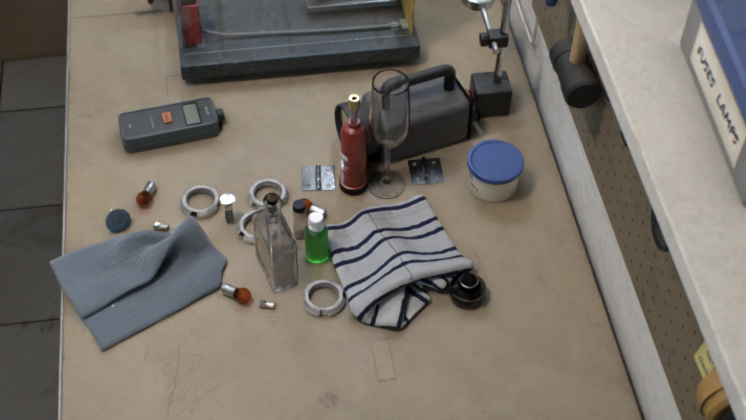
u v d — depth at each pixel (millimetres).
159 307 1645
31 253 2769
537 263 1714
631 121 809
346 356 1605
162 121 1843
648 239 1416
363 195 1792
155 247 1678
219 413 1545
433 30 2038
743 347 690
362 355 1606
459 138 1856
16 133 3019
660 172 779
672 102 821
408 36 1955
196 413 1544
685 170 780
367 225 1730
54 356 2587
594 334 1635
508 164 1766
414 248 1700
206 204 1775
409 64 1981
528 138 1875
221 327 1632
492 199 1781
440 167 1830
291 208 1773
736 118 759
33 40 3151
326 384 1576
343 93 1934
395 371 1591
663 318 1392
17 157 2965
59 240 2796
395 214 1759
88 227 1743
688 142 797
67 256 1701
